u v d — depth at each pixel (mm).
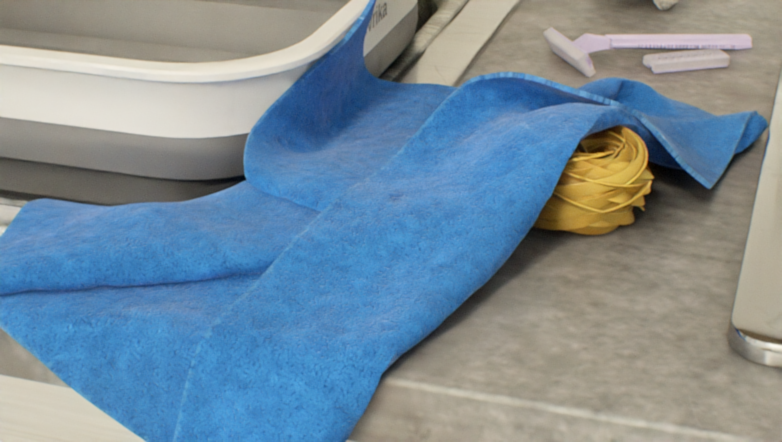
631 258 557
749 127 652
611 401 467
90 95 611
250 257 529
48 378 524
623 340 502
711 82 733
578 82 732
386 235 536
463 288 512
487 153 573
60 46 873
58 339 506
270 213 565
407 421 483
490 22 803
